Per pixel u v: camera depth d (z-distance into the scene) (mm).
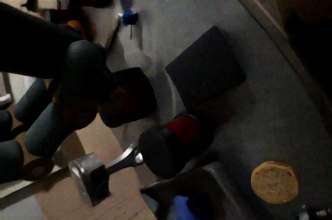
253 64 184
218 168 244
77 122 59
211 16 196
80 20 434
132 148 336
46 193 343
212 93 213
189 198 325
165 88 294
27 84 343
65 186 377
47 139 53
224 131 243
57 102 56
